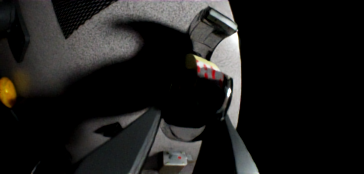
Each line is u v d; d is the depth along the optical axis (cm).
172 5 8.9
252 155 204.5
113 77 12.3
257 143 172.6
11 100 12.7
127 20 9.7
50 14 9.1
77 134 17.9
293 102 117.7
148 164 20.8
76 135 18.1
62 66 12.0
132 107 13.9
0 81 10.0
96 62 11.6
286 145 153.5
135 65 11.6
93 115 15.1
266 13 68.0
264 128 147.4
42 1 8.1
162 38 10.3
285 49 79.3
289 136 167.2
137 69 11.8
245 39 86.9
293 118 144.7
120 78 12.3
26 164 150.7
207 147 5.7
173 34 10.1
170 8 9.0
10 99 12.4
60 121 16.9
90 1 8.7
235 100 12.8
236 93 12.3
